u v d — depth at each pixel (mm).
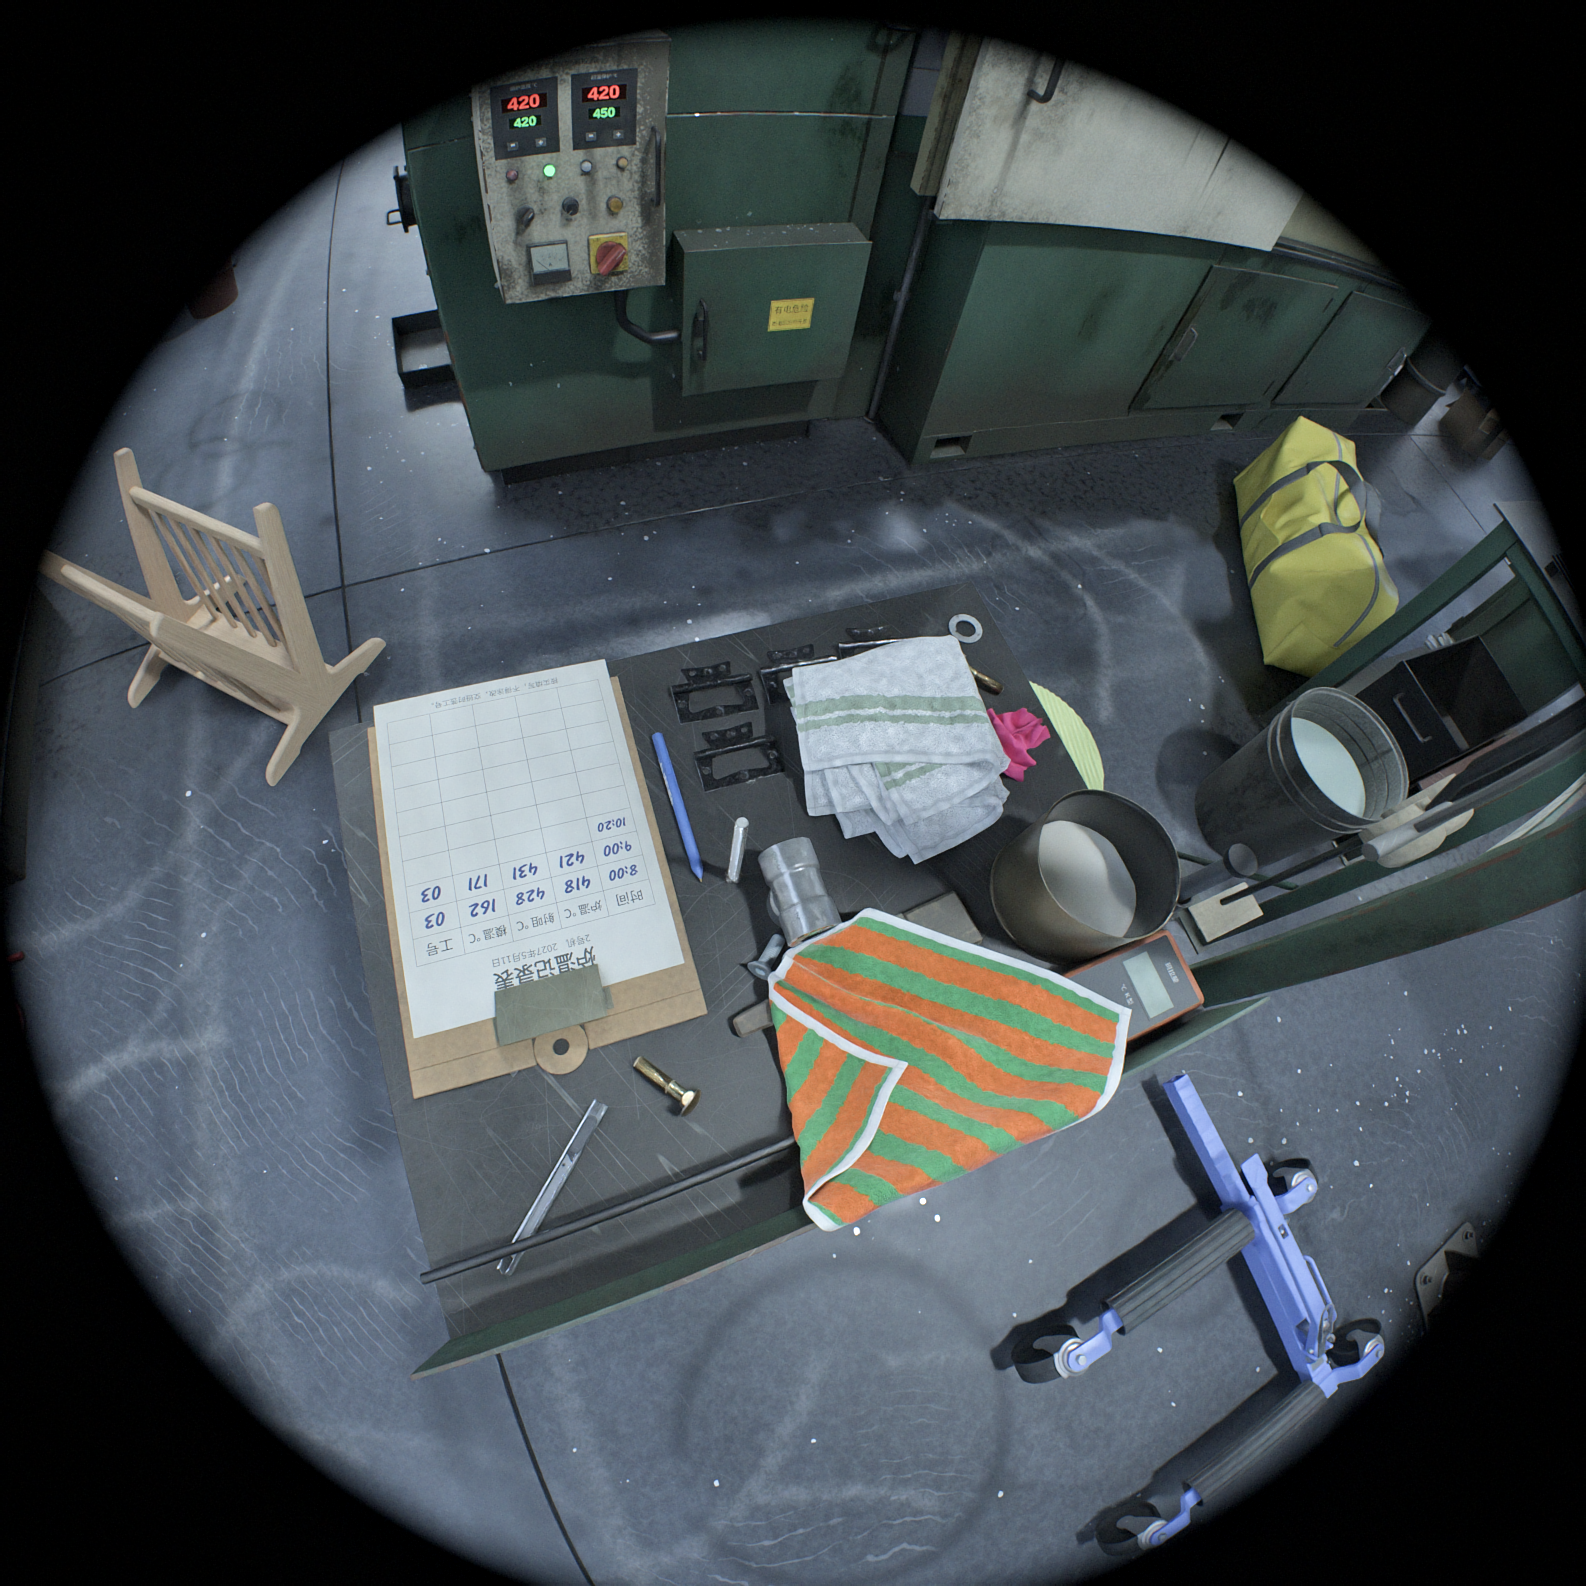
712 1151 508
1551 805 552
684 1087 522
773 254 1298
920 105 1258
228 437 1693
